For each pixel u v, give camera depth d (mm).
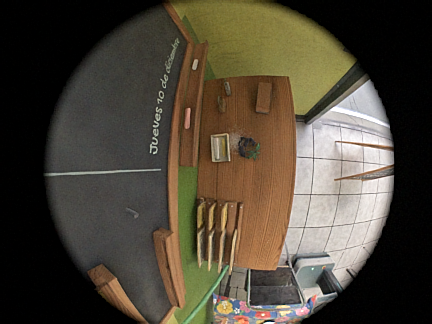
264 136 385
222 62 476
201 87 259
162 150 225
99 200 102
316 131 976
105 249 96
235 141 412
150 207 194
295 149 357
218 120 428
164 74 192
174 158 254
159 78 182
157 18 109
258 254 389
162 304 167
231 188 417
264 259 381
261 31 266
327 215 936
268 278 679
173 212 254
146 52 131
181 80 241
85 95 69
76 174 74
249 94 395
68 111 55
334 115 900
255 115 392
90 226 84
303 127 1015
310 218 993
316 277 713
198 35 308
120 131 130
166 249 183
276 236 372
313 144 990
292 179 361
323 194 959
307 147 1010
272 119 376
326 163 952
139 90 146
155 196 208
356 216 806
